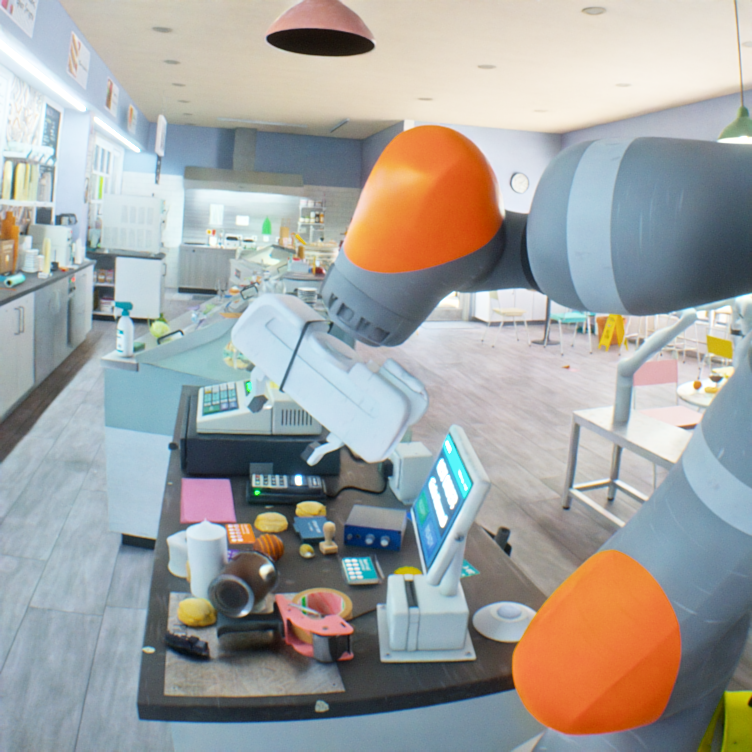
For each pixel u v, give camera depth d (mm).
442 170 539
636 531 398
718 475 351
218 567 922
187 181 11355
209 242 12045
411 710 696
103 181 10027
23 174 4920
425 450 1472
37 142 5949
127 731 1227
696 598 331
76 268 5774
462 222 541
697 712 372
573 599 396
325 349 575
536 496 3287
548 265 443
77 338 5810
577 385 5901
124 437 2470
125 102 8873
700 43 5060
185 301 10284
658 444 2572
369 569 1048
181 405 2049
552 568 2435
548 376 6308
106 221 7978
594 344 8052
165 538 1110
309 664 749
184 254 11281
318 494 1375
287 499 1352
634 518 416
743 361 356
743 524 327
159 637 768
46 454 3273
